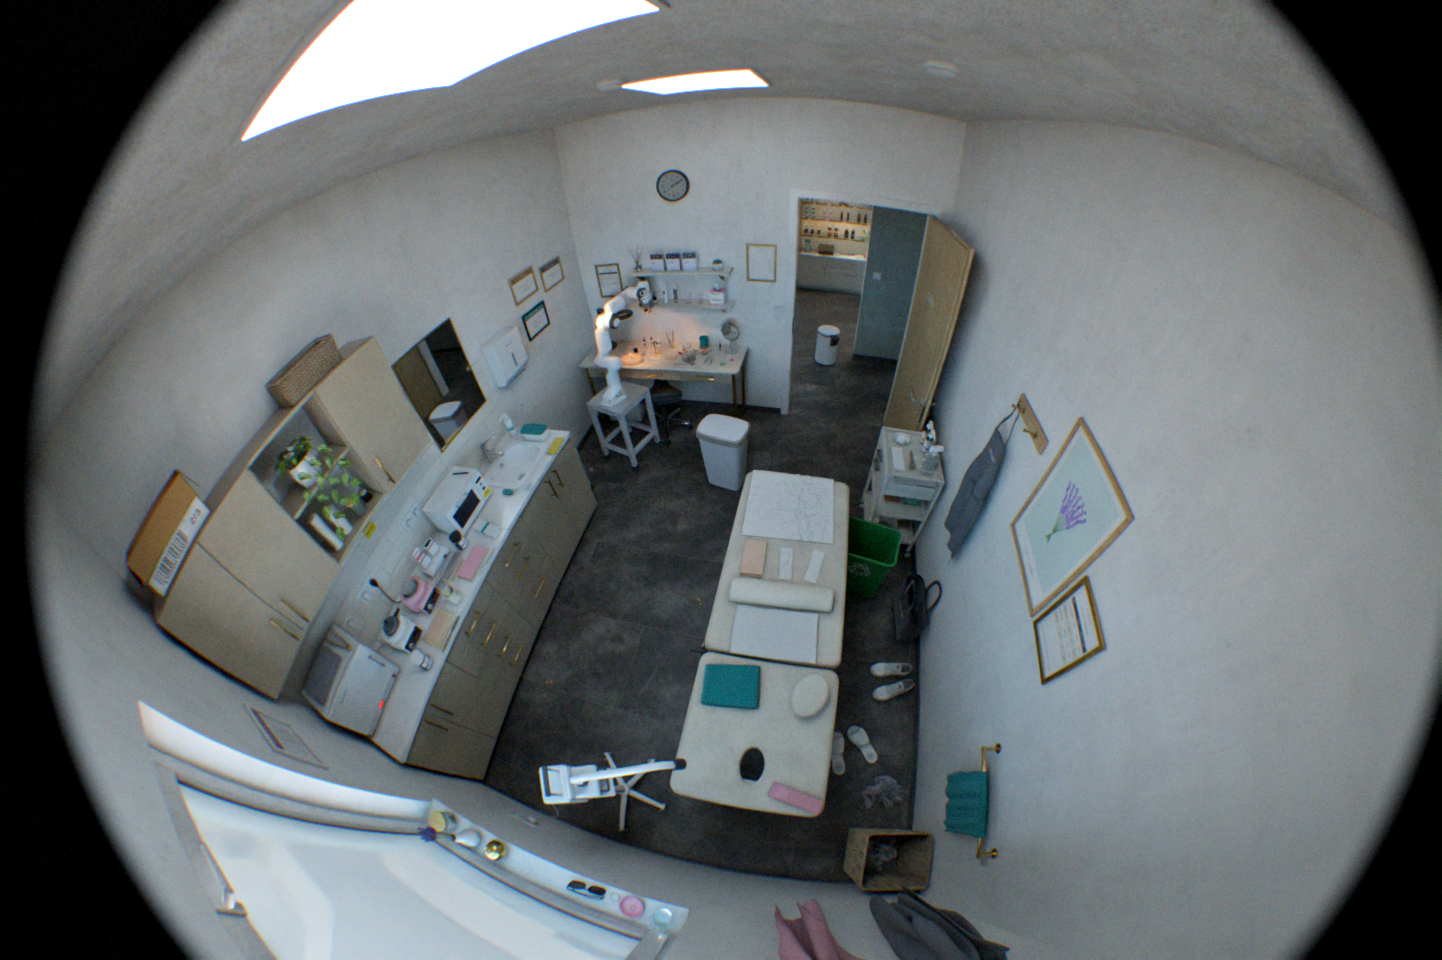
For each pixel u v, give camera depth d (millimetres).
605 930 719
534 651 2463
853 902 1151
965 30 364
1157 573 645
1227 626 393
